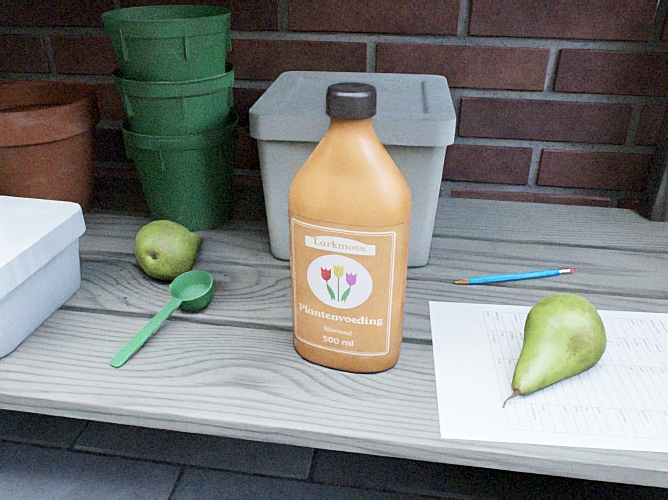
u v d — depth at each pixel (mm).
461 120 744
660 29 665
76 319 519
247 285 569
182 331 504
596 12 662
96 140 836
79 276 552
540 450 389
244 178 830
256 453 701
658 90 691
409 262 592
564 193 776
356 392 438
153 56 562
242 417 415
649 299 549
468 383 446
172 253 545
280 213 579
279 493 651
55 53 783
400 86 631
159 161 609
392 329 436
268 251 629
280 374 455
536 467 390
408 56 717
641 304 541
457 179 784
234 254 623
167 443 714
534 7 670
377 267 405
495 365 465
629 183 751
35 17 763
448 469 681
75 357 472
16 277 451
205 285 545
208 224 671
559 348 427
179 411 420
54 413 437
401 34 711
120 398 431
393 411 421
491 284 579
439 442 395
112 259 613
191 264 565
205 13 649
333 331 439
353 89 371
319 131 523
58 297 523
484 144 760
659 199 683
